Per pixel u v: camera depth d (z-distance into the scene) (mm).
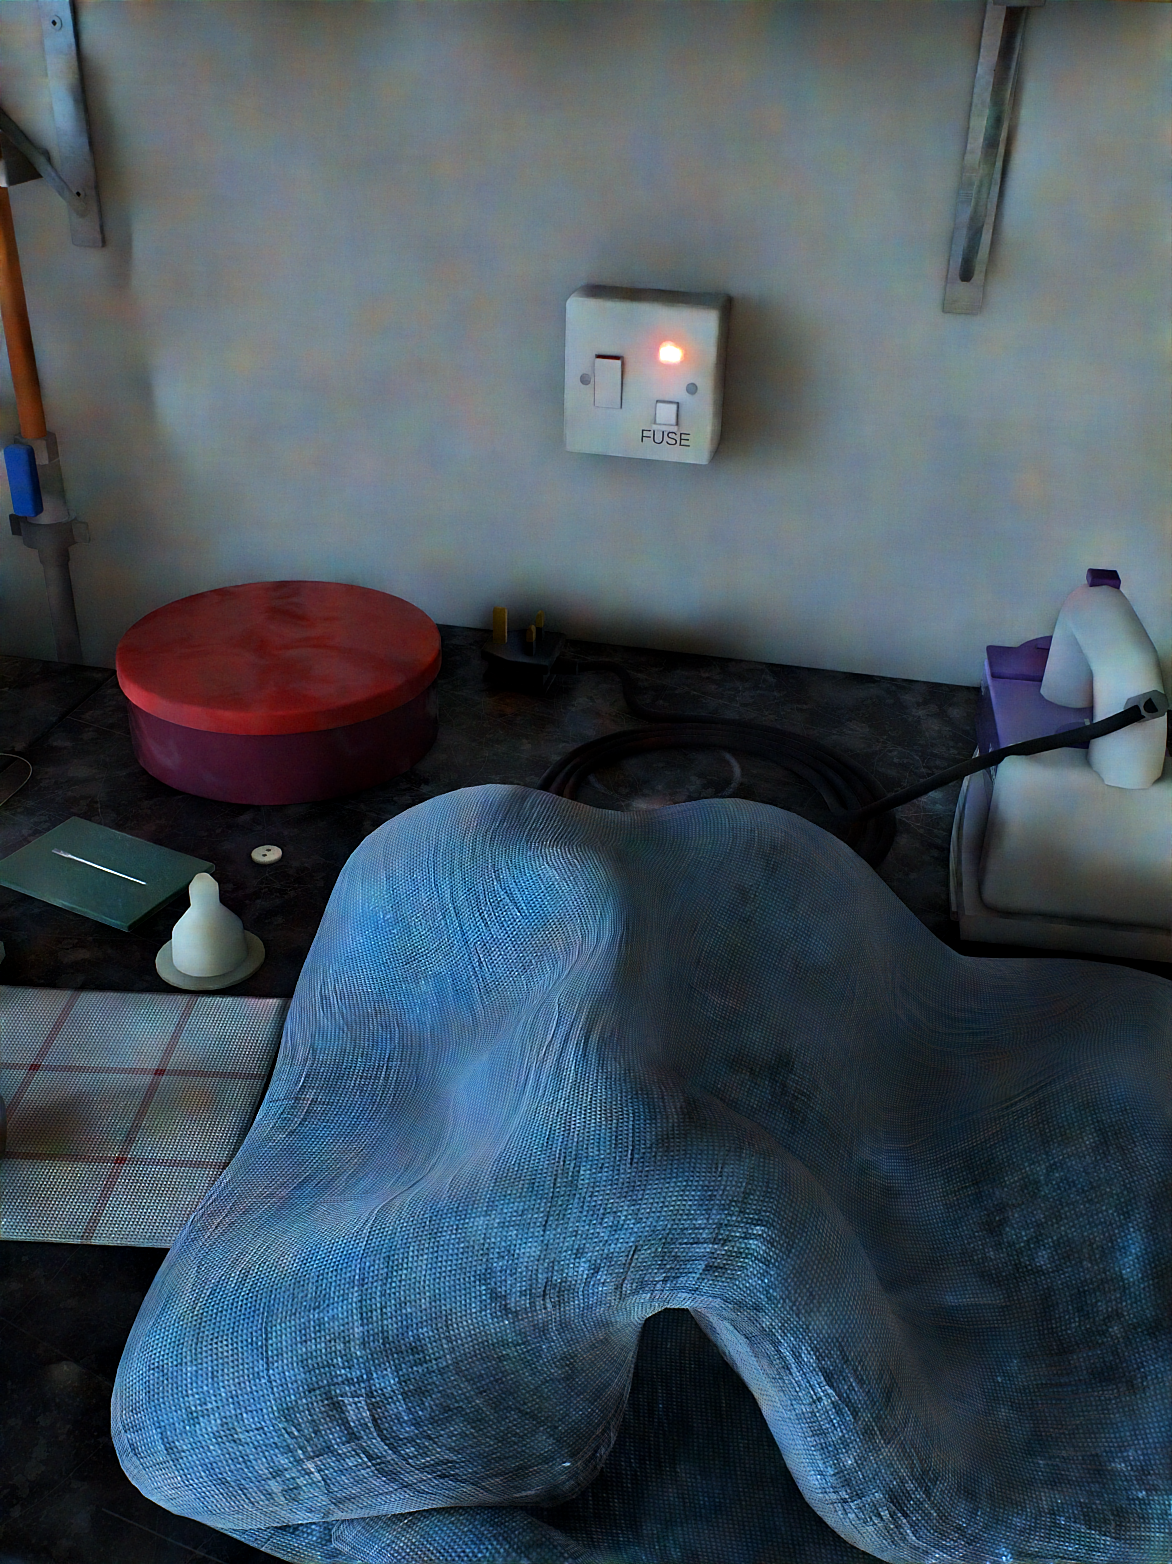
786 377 867
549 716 880
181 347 939
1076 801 637
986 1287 486
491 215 859
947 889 733
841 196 814
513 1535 391
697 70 800
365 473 953
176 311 928
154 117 874
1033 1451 431
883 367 852
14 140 832
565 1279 399
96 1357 485
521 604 974
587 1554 393
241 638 825
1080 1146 489
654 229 843
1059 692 758
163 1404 402
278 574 1002
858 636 934
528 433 917
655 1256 395
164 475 985
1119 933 666
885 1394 398
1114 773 629
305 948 677
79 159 892
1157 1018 537
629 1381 426
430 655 815
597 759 824
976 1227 499
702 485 909
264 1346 399
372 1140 491
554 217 852
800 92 794
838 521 901
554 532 944
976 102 775
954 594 908
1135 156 775
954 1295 486
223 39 845
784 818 589
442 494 948
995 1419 441
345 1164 481
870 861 742
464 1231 399
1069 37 756
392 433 936
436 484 946
